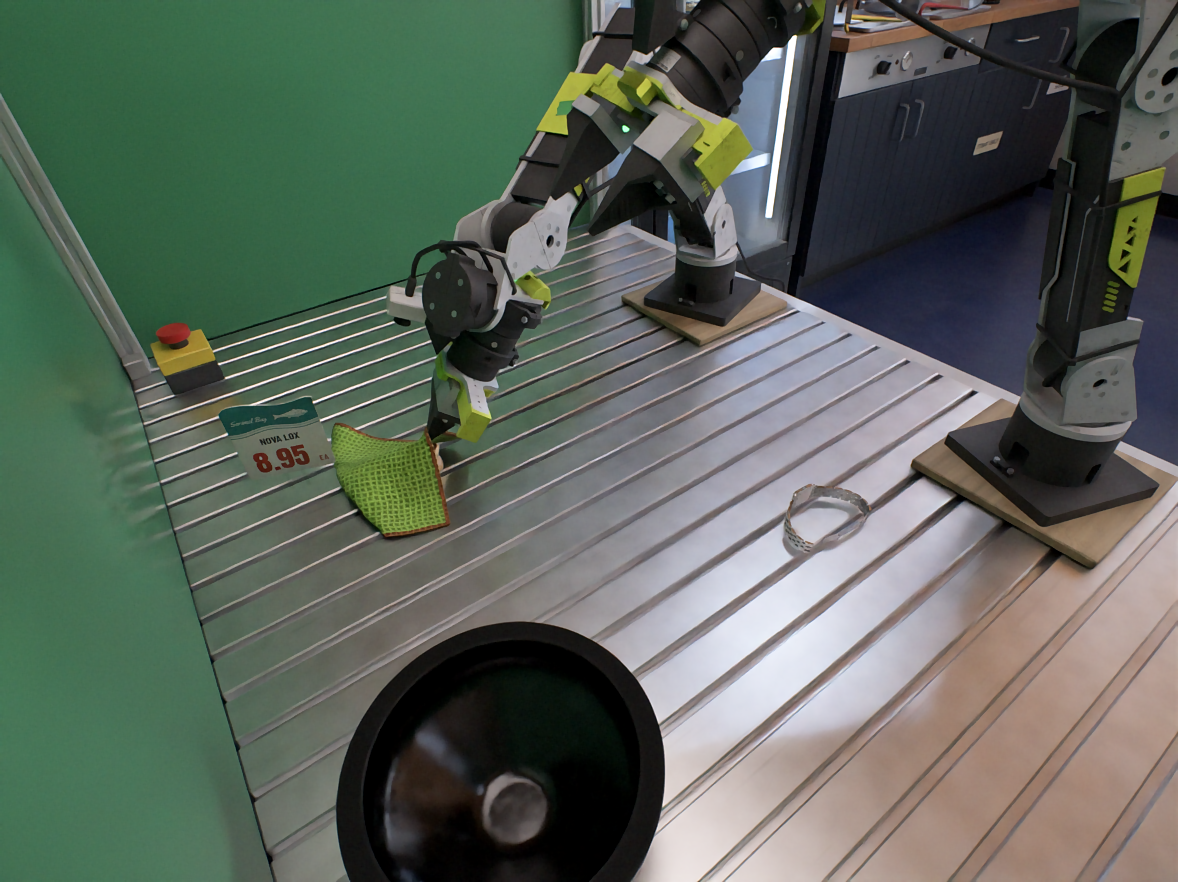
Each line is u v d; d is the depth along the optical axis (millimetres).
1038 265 2750
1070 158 519
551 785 457
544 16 1087
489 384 672
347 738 516
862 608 584
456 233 606
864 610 583
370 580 642
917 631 564
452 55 1032
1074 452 630
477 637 463
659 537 661
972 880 420
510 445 800
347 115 985
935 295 2577
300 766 499
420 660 451
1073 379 587
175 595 556
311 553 663
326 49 927
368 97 990
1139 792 467
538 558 646
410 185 1095
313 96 946
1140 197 481
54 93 785
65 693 267
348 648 573
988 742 487
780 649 555
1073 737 499
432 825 422
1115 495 644
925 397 830
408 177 1086
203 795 376
